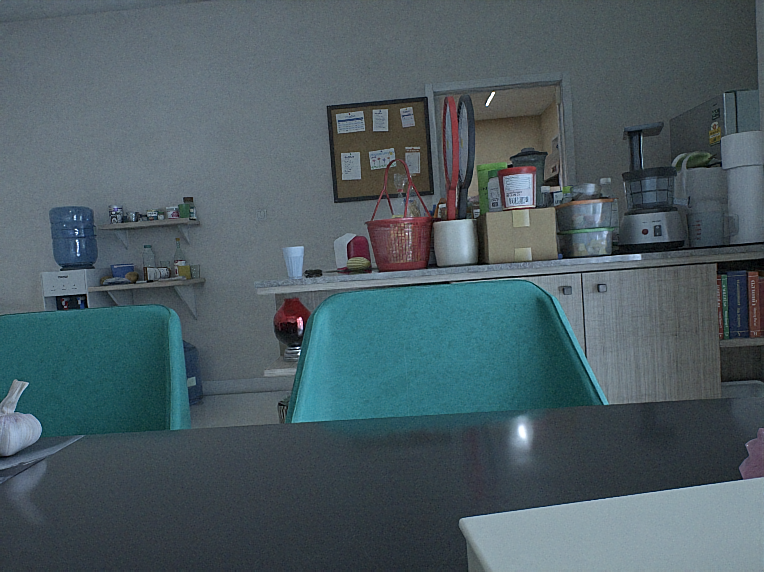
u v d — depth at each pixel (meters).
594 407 0.517
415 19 3.612
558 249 1.843
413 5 3.608
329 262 3.742
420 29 3.615
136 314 0.861
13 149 3.814
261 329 3.797
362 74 3.653
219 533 0.328
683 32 3.526
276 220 3.745
